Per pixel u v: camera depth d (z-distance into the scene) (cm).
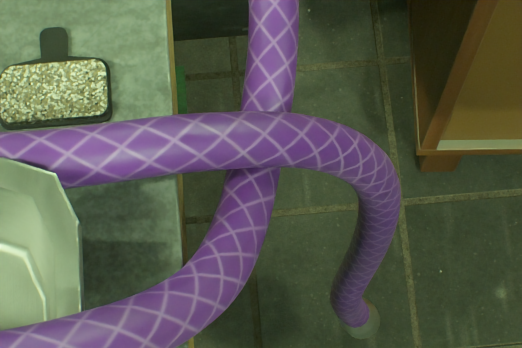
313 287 119.8
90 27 34.7
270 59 36.9
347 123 125.5
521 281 119.8
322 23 129.3
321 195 122.9
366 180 38.6
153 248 32.5
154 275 32.2
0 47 34.5
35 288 32.0
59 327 26.8
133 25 34.7
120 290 32.1
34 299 31.9
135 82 34.1
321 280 120.0
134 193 33.0
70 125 33.7
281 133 33.6
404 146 124.6
